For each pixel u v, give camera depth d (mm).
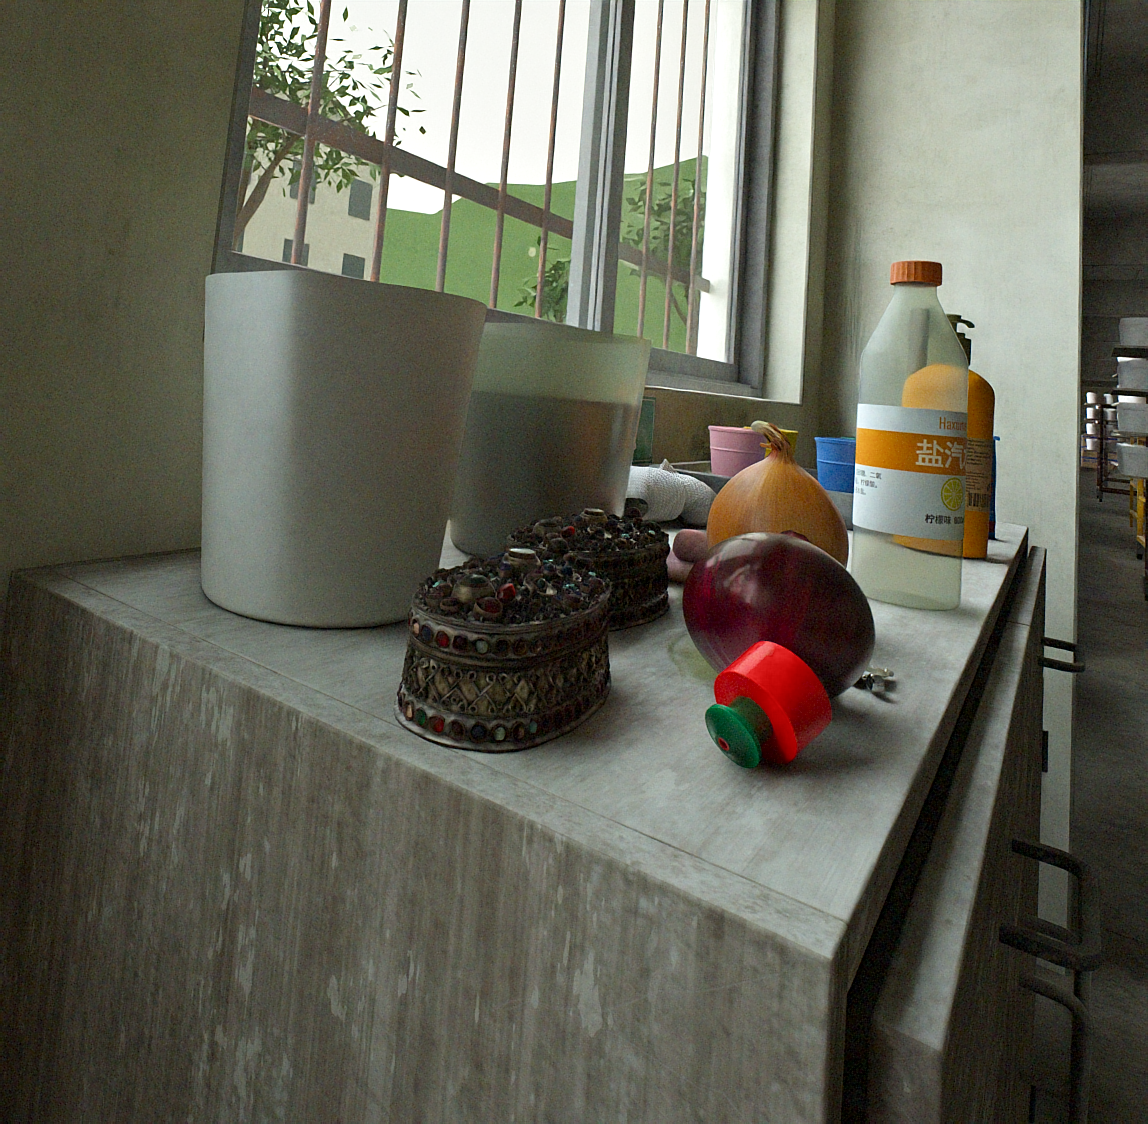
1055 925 597
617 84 1219
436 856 247
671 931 203
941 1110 183
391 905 255
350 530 383
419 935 247
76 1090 339
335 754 277
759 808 247
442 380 407
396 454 391
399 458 392
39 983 365
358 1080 253
